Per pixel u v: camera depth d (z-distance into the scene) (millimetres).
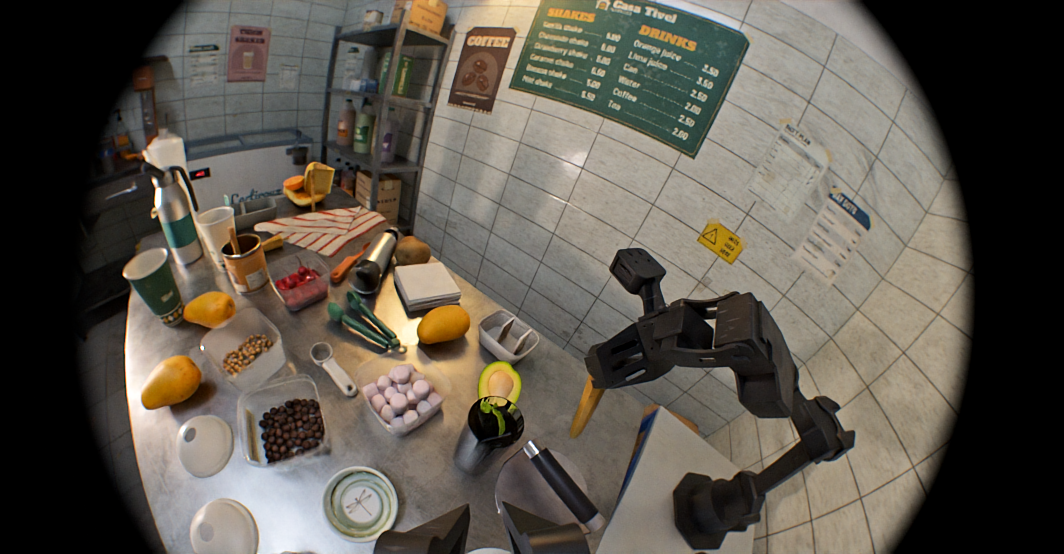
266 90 1090
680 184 750
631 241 923
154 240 315
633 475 492
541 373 511
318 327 404
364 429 312
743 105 530
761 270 694
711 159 661
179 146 739
